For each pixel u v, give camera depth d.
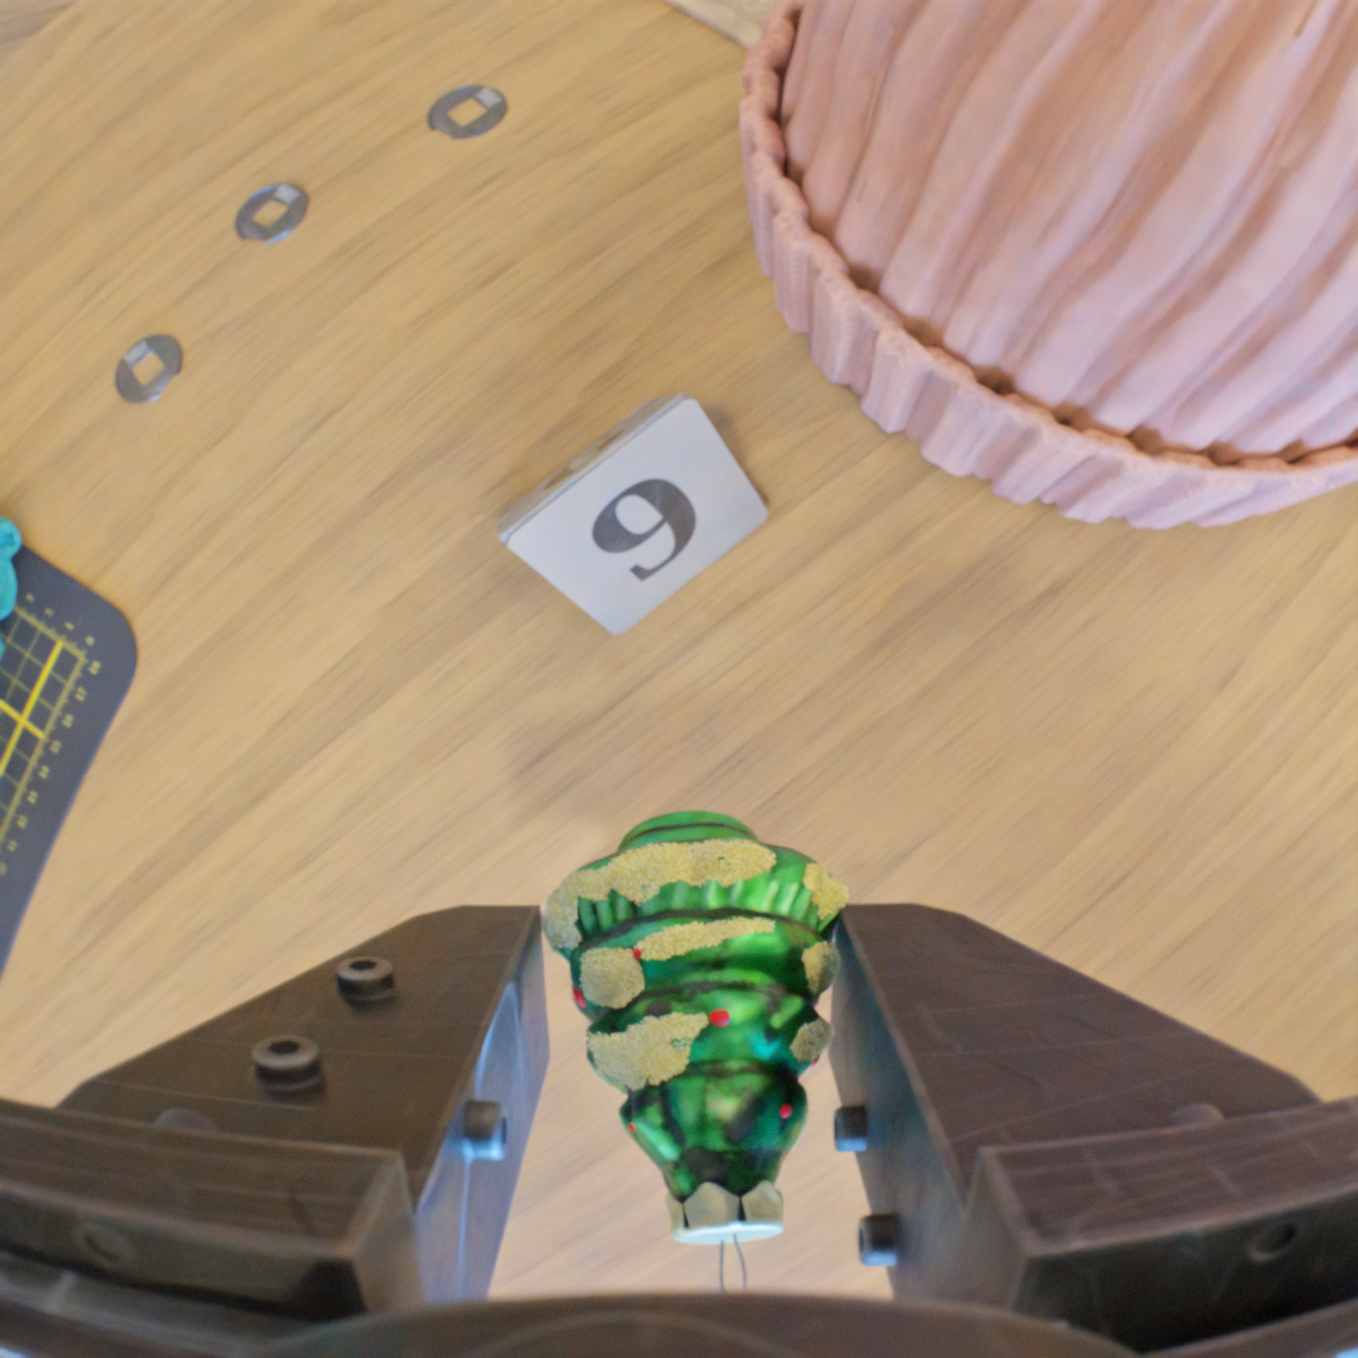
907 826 0.258
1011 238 0.153
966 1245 0.060
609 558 0.238
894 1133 0.088
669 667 0.265
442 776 0.268
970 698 0.258
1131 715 0.255
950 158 0.146
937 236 0.170
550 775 0.266
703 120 0.270
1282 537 0.252
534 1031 0.122
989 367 0.204
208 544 0.277
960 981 0.105
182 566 0.277
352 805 0.270
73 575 0.281
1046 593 0.258
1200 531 0.255
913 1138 0.080
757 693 0.263
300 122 0.282
